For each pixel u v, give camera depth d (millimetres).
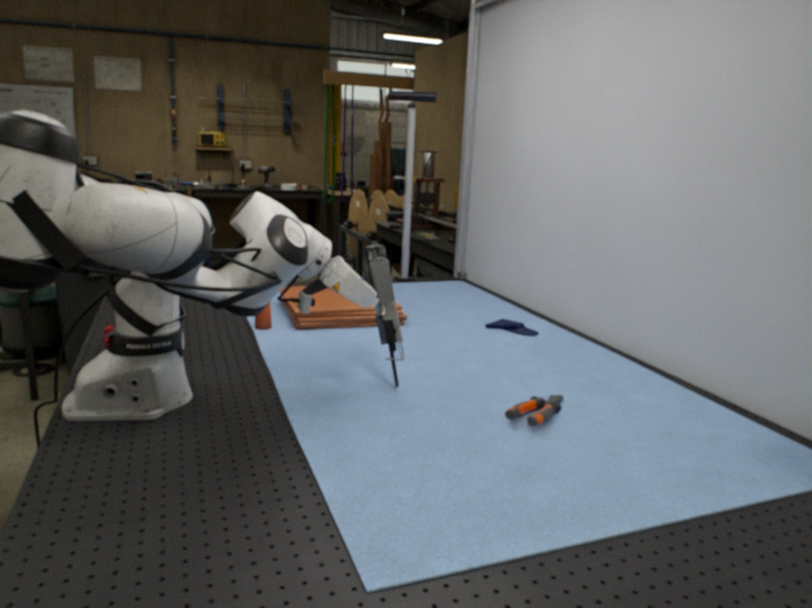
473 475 910
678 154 1339
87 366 1082
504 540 757
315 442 992
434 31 11625
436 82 4452
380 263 1217
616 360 1463
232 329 1594
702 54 1262
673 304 1375
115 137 5920
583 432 1068
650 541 771
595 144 1604
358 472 905
